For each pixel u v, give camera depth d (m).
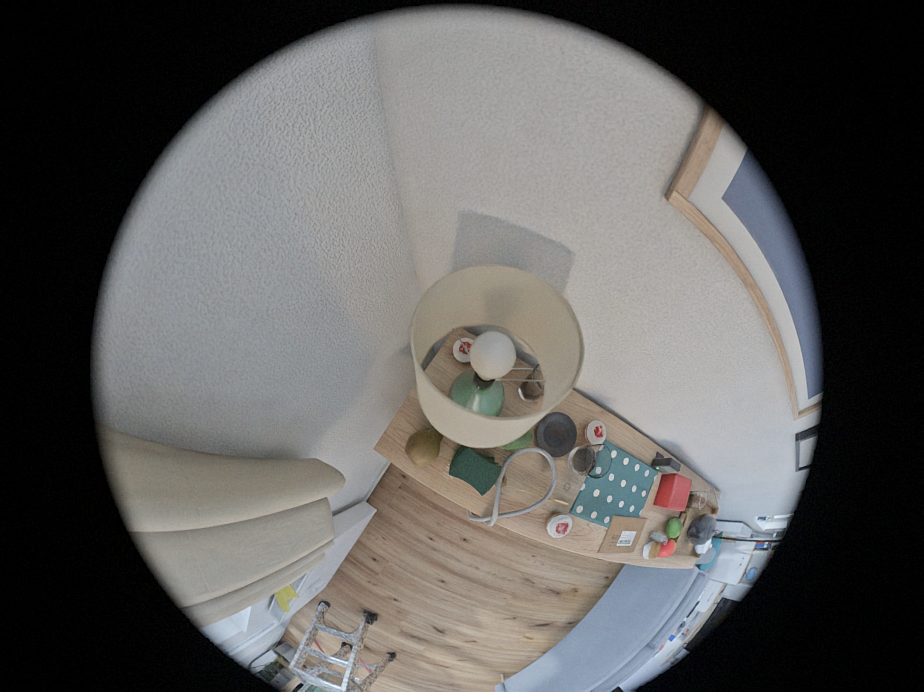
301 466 0.298
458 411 0.174
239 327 0.172
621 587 0.557
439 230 0.342
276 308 0.219
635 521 0.372
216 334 0.140
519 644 0.579
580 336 0.188
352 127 0.124
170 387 0.081
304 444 0.404
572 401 0.522
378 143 0.177
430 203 0.290
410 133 0.168
